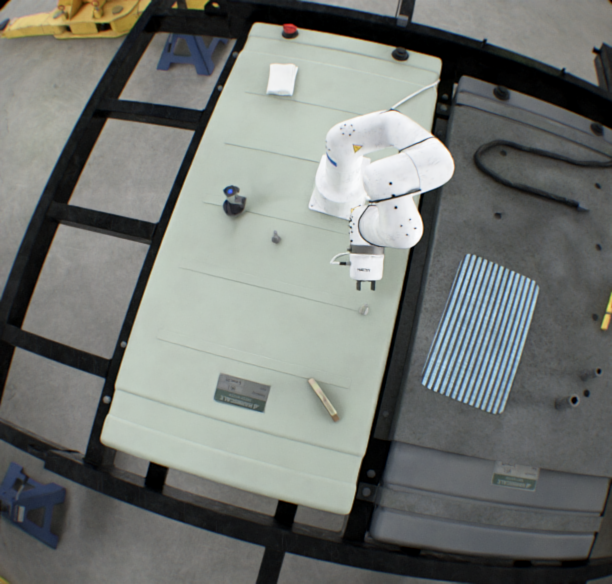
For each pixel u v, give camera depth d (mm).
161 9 1623
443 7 2267
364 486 1179
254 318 1221
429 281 1241
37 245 1380
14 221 1930
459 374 1175
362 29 1510
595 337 1201
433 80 1433
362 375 1184
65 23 2080
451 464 1124
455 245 1268
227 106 1394
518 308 1220
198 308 1227
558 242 1275
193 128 1498
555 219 1294
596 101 1448
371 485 1180
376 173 893
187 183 1323
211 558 1571
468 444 1130
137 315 1225
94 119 1502
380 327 1216
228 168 1335
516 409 1152
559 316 1217
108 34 2175
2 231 1918
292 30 1451
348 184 1186
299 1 1494
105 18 2066
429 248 1314
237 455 1133
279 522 1159
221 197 1309
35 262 1390
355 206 1262
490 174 1316
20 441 1196
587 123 1403
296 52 1459
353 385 1177
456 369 1179
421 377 1174
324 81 1420
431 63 1449
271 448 1139
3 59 2244
